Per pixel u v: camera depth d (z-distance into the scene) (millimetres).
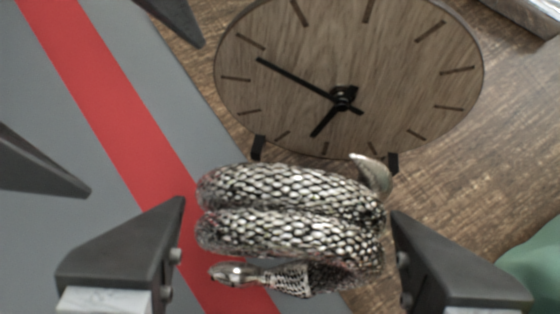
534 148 264
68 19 275
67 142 256
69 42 271
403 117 214
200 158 257
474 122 267
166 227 149
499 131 266
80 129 258
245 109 224
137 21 276
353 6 160
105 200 249
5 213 245
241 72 199
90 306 115
